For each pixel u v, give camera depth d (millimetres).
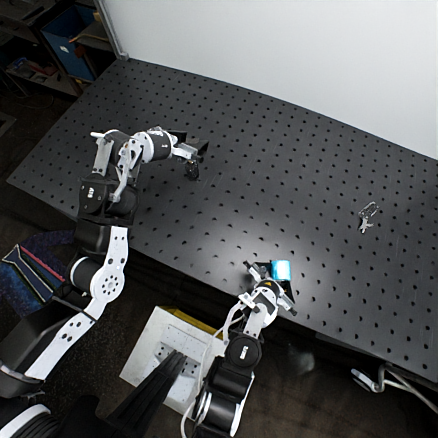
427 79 606
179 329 902
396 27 542
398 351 567
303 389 1202
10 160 1768
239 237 686
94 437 243
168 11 744
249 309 428
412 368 552
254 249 673
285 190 743
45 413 252
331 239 684
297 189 748
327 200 732
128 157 327
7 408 234
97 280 322
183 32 795
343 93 754
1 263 1445
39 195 735
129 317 1345
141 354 863
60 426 238
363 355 1263
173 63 945
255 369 1245
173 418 1149
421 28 527
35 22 1175
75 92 1647
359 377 1152
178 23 770
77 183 752
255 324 410
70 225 1557
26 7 1208
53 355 277
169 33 820
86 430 247
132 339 1298
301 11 595
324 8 568
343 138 828
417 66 591
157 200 728
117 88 924
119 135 349
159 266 1461
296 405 1173
